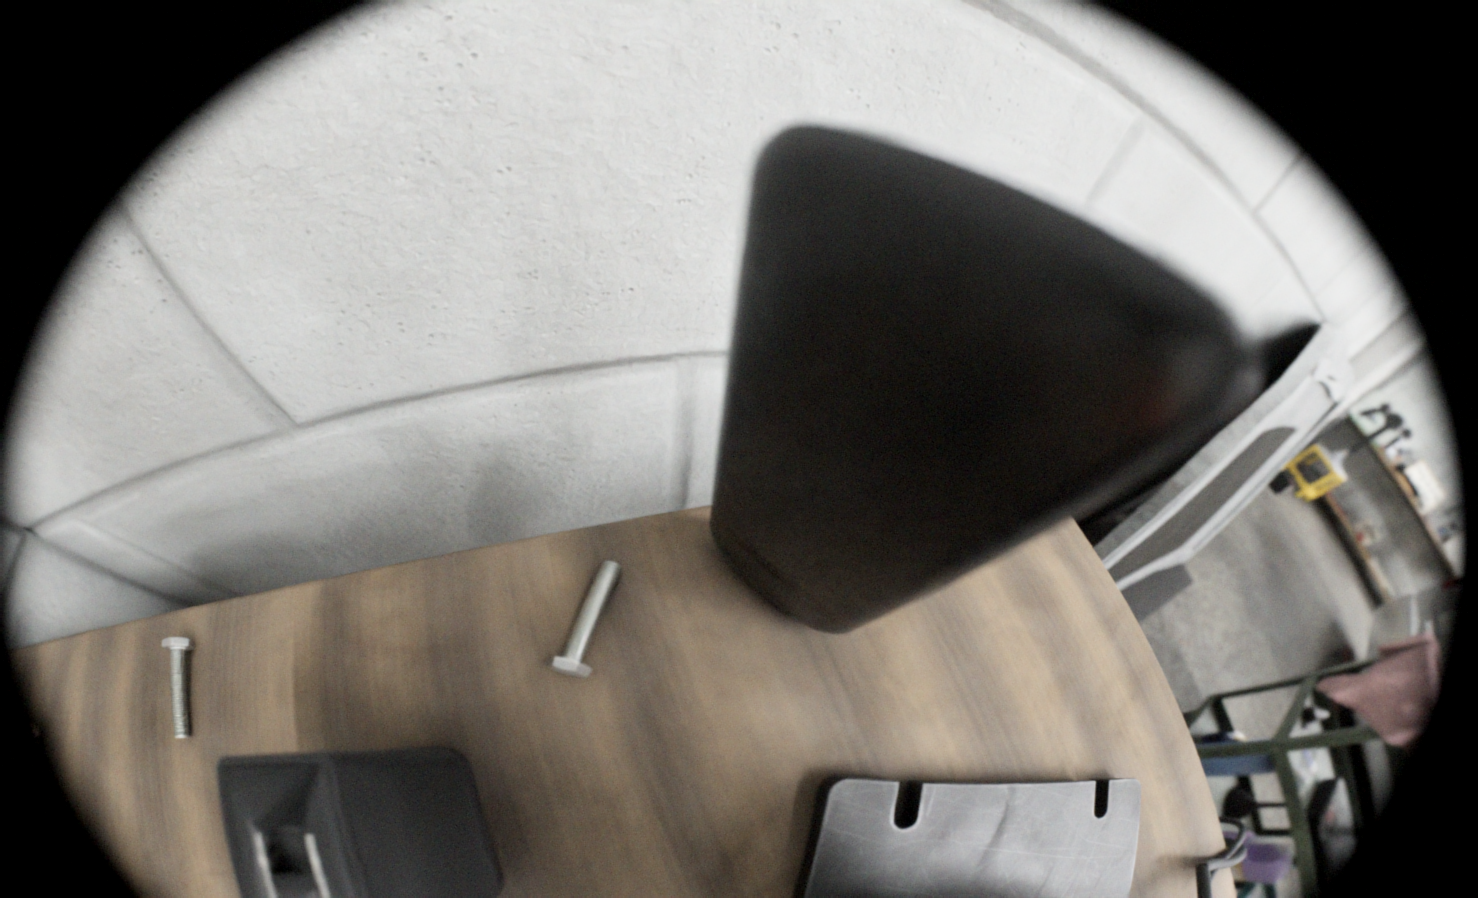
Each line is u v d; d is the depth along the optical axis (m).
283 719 0.091
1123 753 0.119
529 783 0.099
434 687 0.108
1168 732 0.125
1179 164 0.107
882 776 0.111
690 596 0.136
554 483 0.272
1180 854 0.094
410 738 0.099
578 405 0.214
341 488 0.203
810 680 0.126
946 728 0.121
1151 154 0.105
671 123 0.093
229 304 0.088
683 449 0.284
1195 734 0.836
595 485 0.290
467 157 0.084
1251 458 0.628
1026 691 0.130
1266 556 1.550
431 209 0.096
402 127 0.066
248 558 0.219
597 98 0.079
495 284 0.134
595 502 0.310
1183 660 1.114
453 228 0.106
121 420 0.092
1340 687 0.373
